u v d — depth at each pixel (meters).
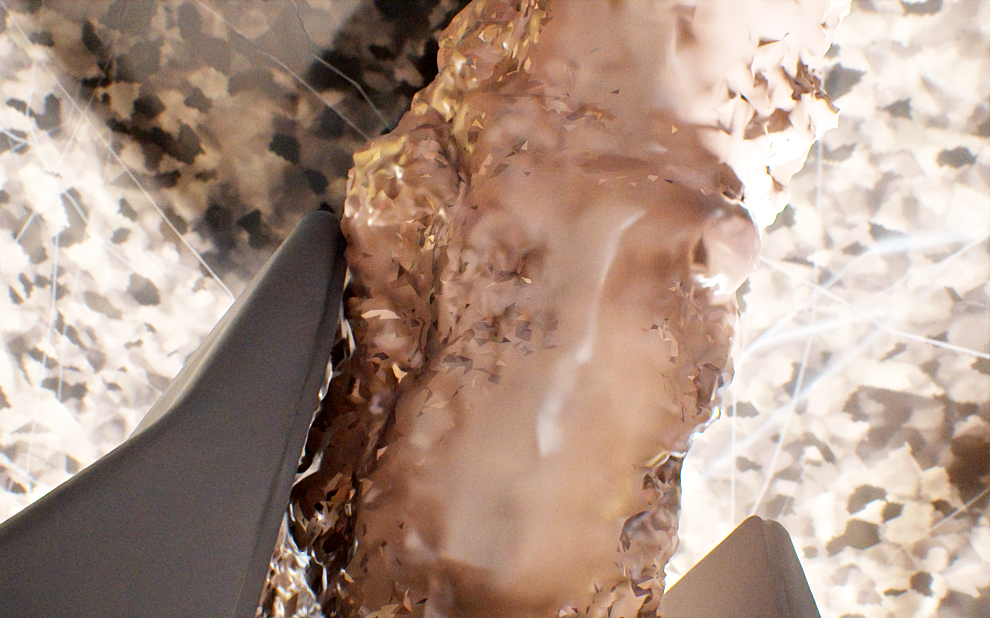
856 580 0.137
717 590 0.113
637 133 0.094
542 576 0.091
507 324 0.092
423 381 0.093
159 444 0.073
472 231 0.093
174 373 0.141
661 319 0.093
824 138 0.119
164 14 0.125
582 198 0.092
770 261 0.125
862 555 0.136
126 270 0.137
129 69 0.128
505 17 0.097
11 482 0.151
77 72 0.129
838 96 0.118
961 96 0.116
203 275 0.136
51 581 0.063
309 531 0.095
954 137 0.117
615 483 0.092
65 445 0.147
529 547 0.091
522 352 0.092
